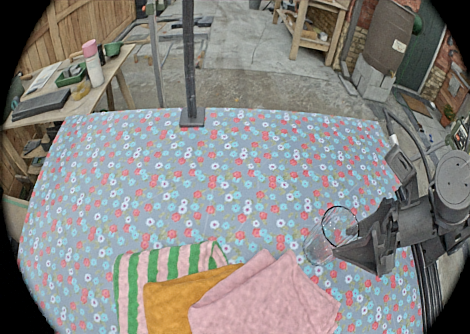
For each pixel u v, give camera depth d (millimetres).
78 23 1737
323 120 579
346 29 2180
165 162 453
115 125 505
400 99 2561
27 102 679
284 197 430
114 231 352
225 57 2508
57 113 691
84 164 427
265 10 4075
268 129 535
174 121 525
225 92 2076
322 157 500
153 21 903
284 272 299
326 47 2512
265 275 280
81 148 452
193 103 488
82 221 349
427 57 2292
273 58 2609
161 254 304
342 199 437
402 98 2600
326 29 2705
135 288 273
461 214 125
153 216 381
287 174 463
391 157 221
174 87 2077
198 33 2918
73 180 398
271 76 2332
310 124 562
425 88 2679
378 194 451
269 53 2687
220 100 1996
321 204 427
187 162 458
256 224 393
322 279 337
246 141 506
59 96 696
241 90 2115
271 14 3911
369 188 459
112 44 874
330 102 2175
